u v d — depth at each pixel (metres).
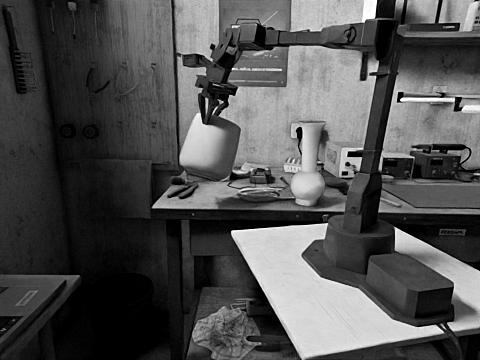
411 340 0.461
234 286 1.729
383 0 1.247
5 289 0.675
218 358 1.178
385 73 0.554
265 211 0.930
